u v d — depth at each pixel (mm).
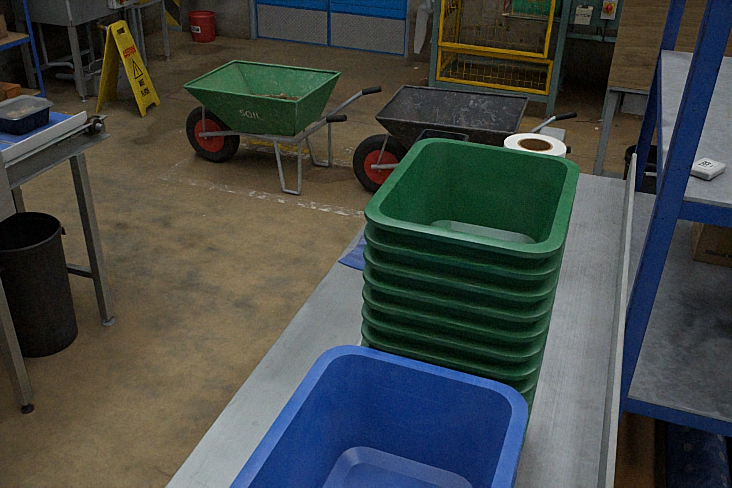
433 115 4018
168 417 2529
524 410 359
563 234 399
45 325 2725
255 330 2975
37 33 5613
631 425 1651
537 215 503
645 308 1191
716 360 1379
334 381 391
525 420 353
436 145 511
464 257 402
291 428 348
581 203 921
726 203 1071
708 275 1645
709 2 950
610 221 880
